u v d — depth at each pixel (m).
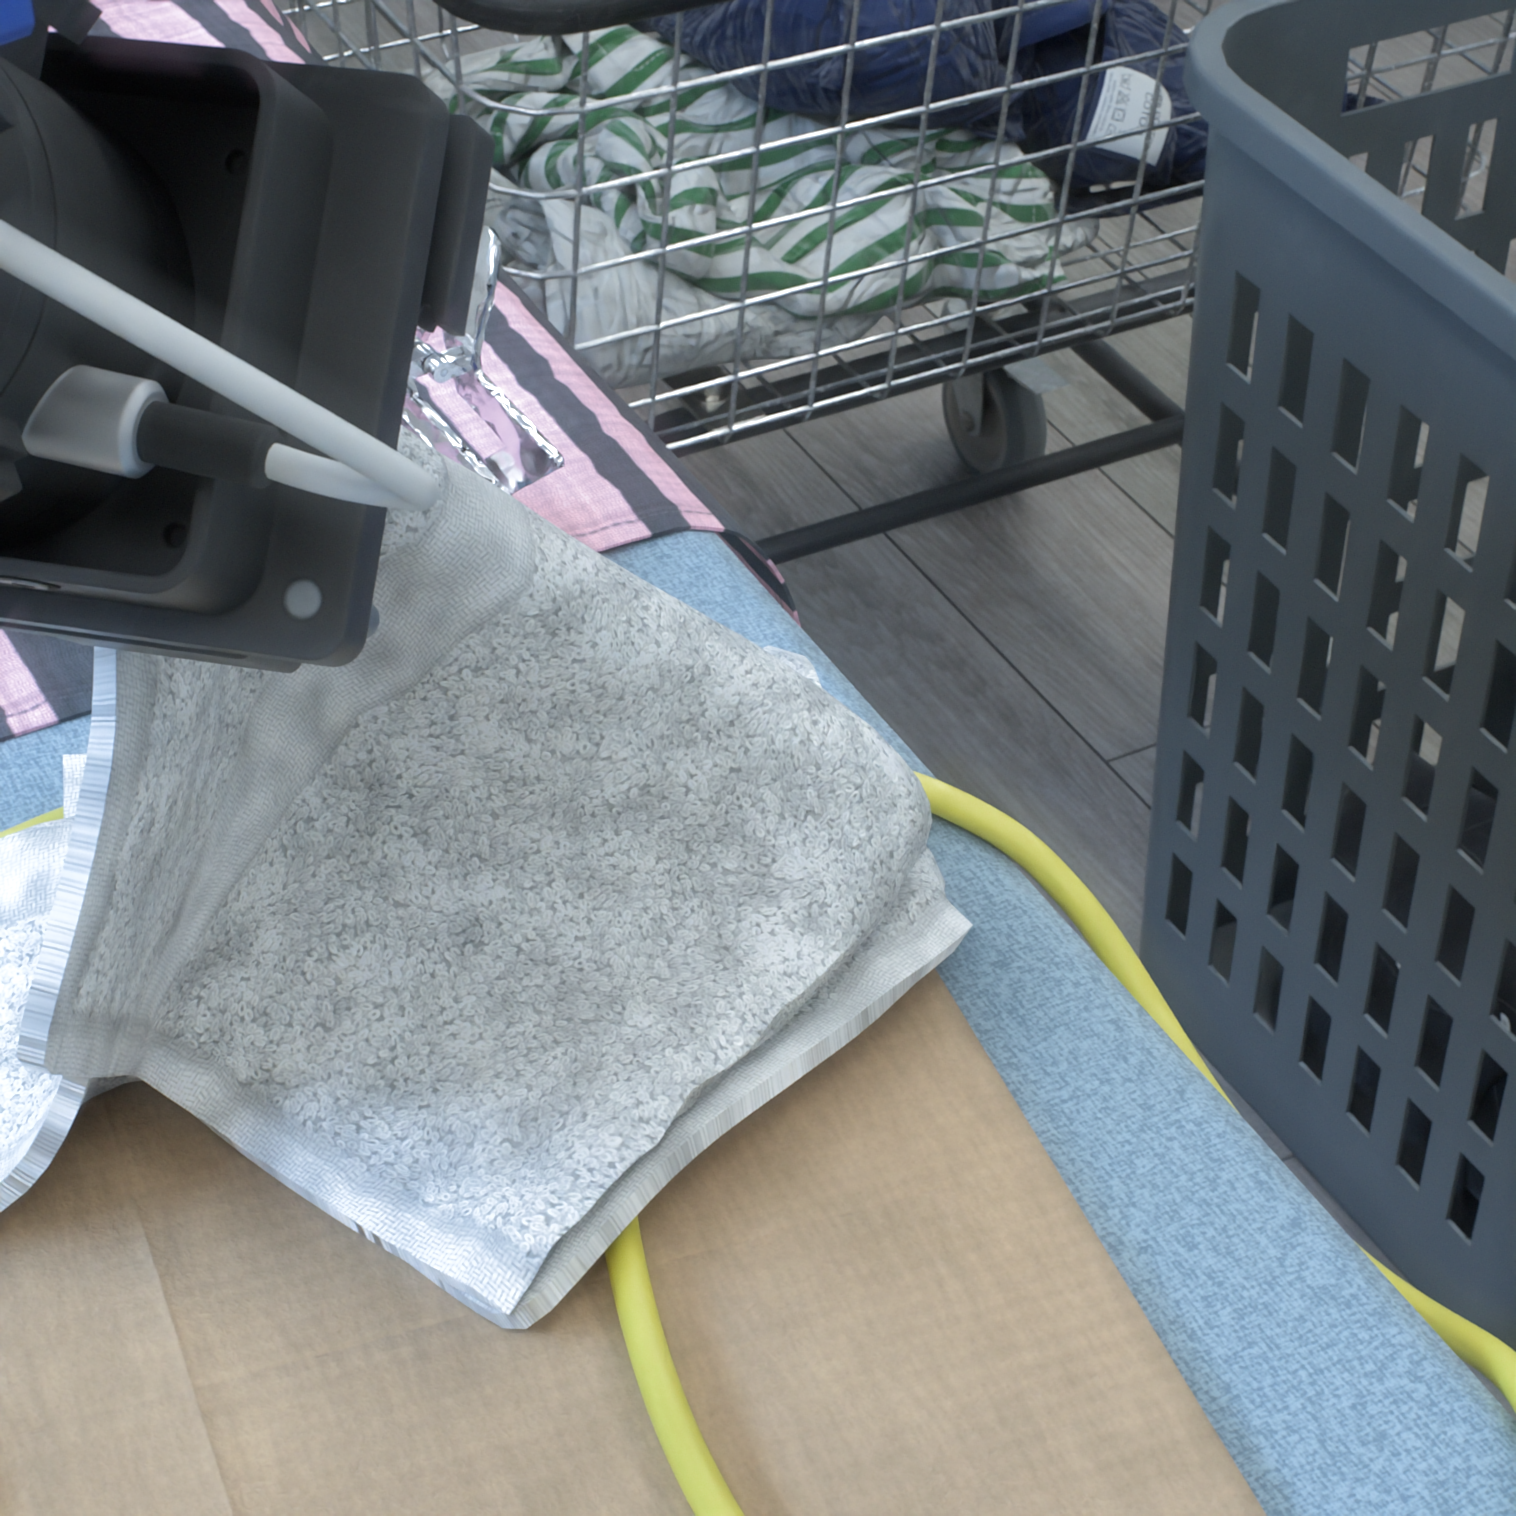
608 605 0.511
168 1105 0.539
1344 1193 1.703
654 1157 0.512
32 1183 0.502
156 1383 0.493
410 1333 0.503
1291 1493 0.493
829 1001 0.547
